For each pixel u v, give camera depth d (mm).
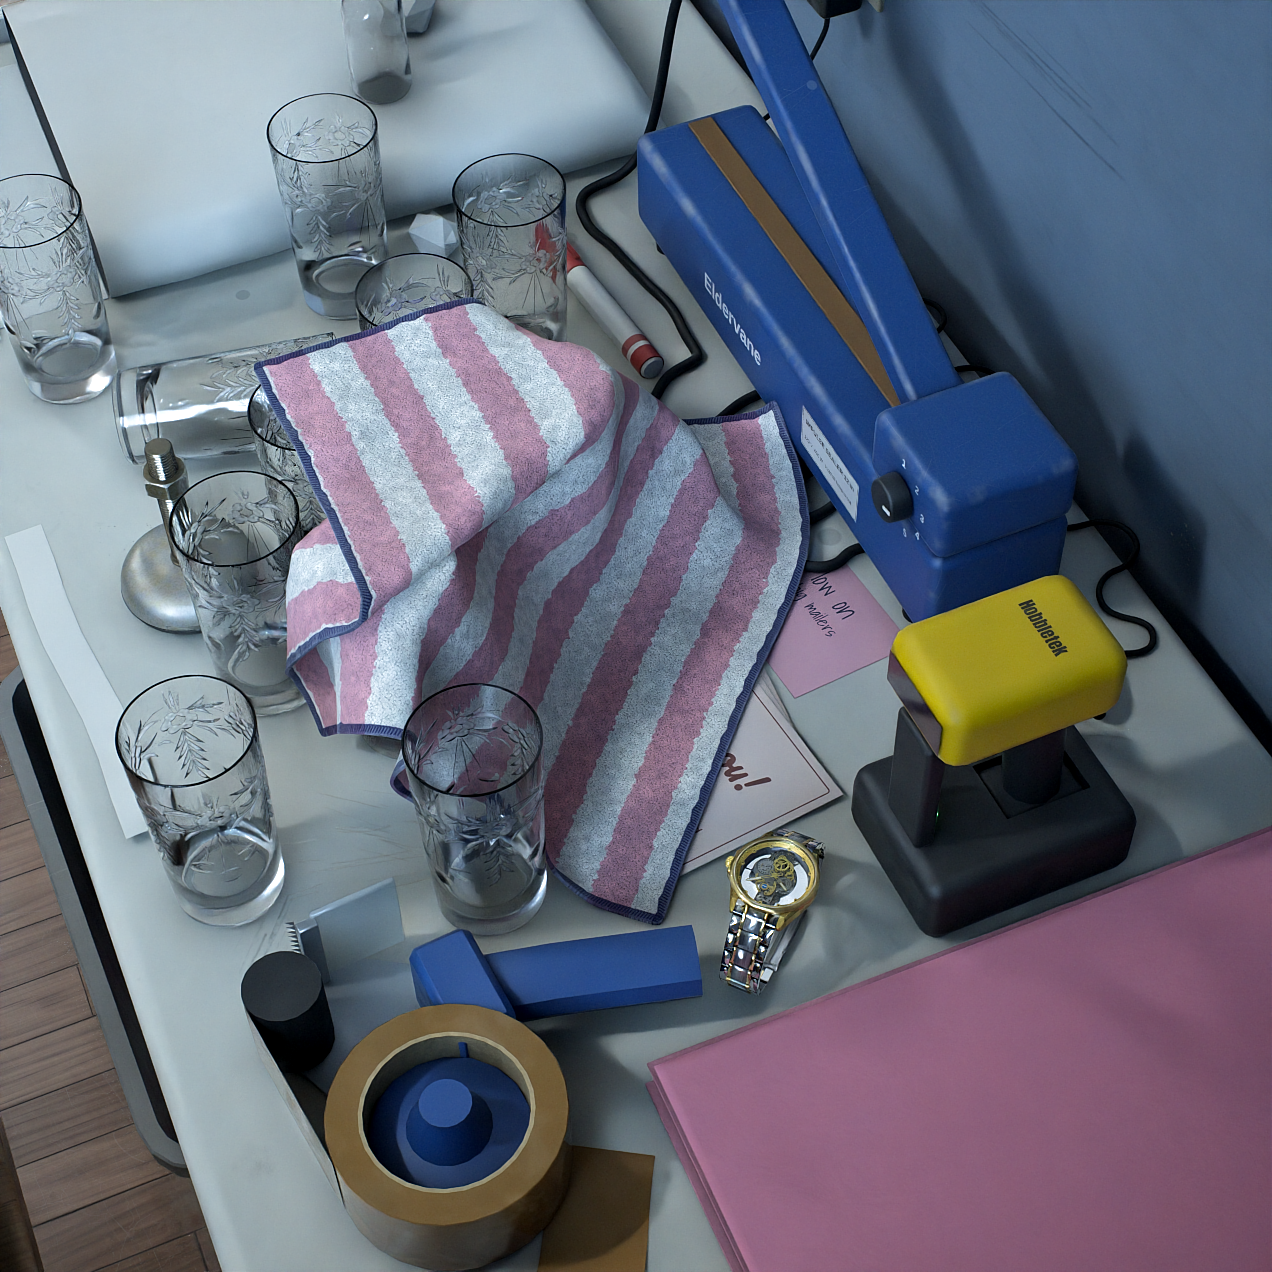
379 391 1180
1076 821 1104
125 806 1170
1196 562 1256
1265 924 1102
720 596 1251
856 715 1204
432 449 1160
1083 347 1298
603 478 1198
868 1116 1040
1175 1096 1044
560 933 1121
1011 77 1273
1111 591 1256
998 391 1188
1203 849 1145
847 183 1228
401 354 1201
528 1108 1023
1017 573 1206
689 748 1185
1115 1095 1045
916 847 1094
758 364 1325
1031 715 1010
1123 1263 993
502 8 1518
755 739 1190
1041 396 1369
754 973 1071
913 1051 1061
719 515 1263
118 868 1151
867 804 1122
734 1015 1090
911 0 1359
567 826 1159
